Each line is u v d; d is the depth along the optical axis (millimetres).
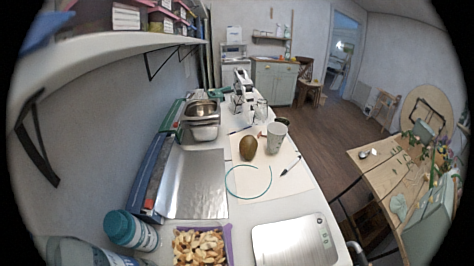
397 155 404
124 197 297
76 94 150
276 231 272
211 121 492
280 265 199
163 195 329
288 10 1642
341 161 1335
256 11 1653
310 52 2165
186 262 178
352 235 576
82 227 105
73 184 125
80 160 161
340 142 1610
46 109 67
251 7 1603
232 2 1522
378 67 1786
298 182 405
